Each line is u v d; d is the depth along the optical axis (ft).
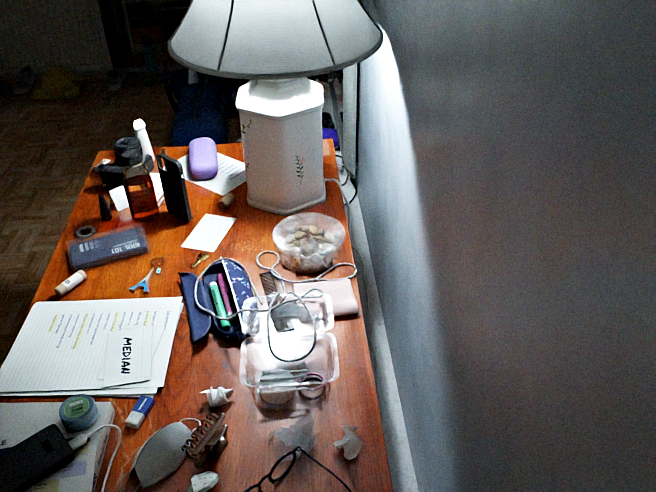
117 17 13.559
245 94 4.144
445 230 2.798
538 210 1.707
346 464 2.871
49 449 2.762
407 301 3.908
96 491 2.773
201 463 2.869
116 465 2.879
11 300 7.419
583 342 1.475
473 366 2.462
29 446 2.776
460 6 2.333
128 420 3.036
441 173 2.808
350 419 3.071
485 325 2.269
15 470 2.678
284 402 3.139
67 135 10.825
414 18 3.177
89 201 4.676
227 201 4.534
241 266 3.916
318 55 3.503
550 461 1.717
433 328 3.178
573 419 1.553
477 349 2.392
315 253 3.952
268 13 3.435
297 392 3.210
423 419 3.593
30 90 12.381
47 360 3.383
